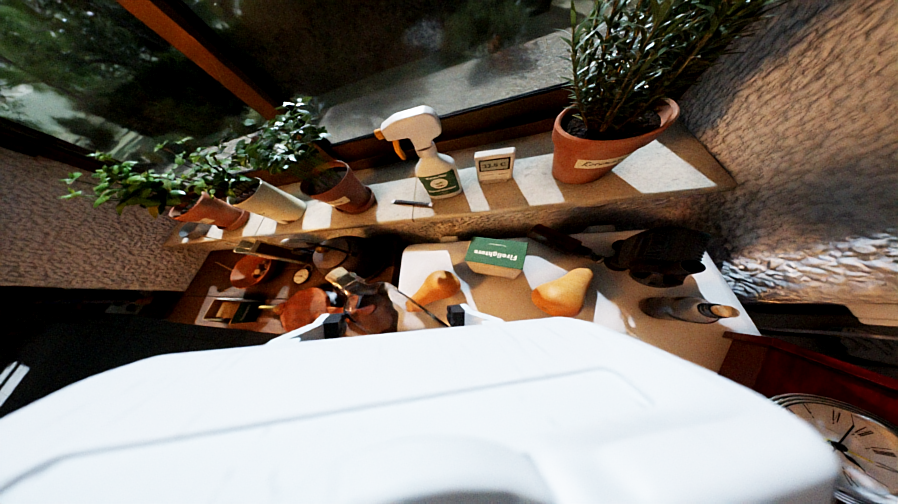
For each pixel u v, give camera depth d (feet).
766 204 0.819
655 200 1.163
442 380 0.194
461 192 1.345
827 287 0.689
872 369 0.819
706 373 0.184
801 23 0.687
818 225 0.697
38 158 1.734
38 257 1.694
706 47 0.523
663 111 0.787
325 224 1.615
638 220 1.445
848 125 0.621
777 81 0.756
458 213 1.274
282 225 1.787
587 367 0.213
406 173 1.609
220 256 2.542
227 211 1.864
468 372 0.205
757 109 0.818
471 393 0.185
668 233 0.797
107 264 1.994
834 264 0.672
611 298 0.977
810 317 0.929
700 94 1.022
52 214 1.766
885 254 0.582
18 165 1.655
